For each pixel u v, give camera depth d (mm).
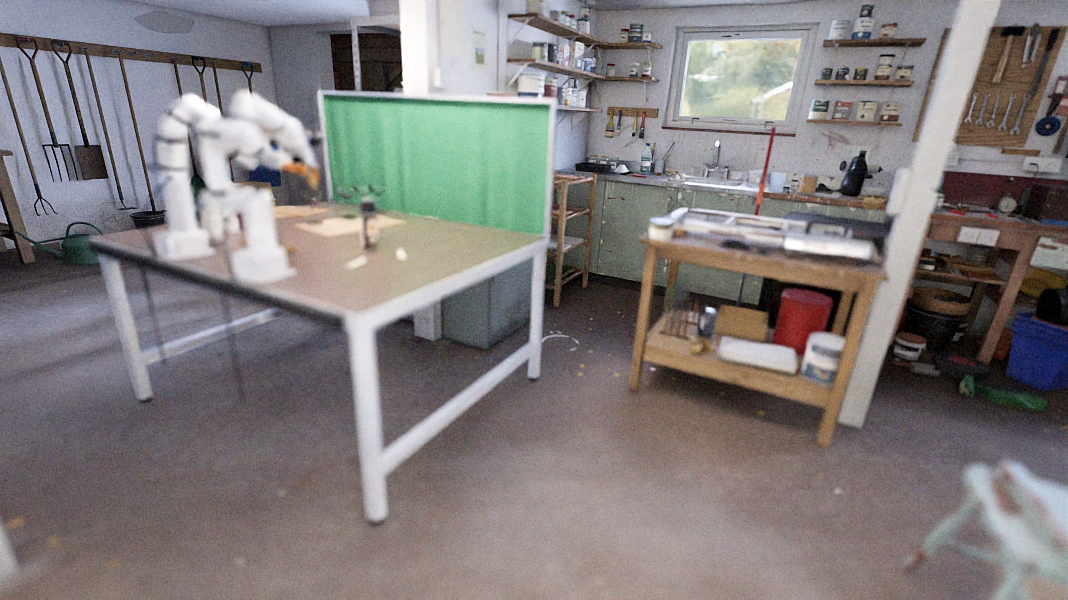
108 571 1439
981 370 2791
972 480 1329
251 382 2440
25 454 1882
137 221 4580
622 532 1669
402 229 2363
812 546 1653
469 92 2799
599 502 1794
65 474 1794
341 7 4436
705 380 2685
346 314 1388
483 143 2390
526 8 2964
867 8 3147
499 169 2392
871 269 1948
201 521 1626
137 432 2036
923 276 3497
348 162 2843
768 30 3641
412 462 1947
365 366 1440
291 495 1752
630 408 2388
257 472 1852
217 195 1534
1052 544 1121
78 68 4417
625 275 3964
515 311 3043
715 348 2438
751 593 1476
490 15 2826
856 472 2023
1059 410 2570
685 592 1468
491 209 2479
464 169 2494
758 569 1557
